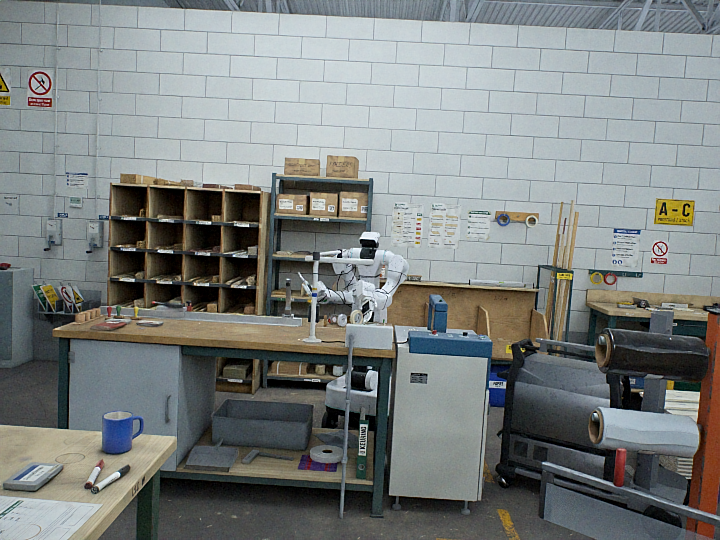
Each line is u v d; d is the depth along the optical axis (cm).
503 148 588.0
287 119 591.7
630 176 586.7
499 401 546.5
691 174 584.9
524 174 589.4
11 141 601.1
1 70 595.4
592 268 594.6
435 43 582.6
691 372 155.4
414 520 332.0
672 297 590.7
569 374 359.2
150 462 165.2
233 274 578.5
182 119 594.6
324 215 554.9
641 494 147.0
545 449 367.3
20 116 599.1
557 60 580.1
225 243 540.7
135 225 587.1
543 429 366.5
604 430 157.7
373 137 590.7
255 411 405.3
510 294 595.9
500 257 596.6
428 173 591.9
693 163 584.0
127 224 568.1
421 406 335.2
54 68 594.4
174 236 602.1
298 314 606.5
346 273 445.8
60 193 603.7
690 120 581.0
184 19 587.5
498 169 589.7
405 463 338.0
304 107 590.3
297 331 360.3
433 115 587.4
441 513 341.7
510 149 587.9
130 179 530.3
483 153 588.9
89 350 330.3
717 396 158.5
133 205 579.4
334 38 584.9
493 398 546.4
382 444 330.3
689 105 579.9
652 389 338.2
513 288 580.2
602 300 592.8
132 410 332.3
